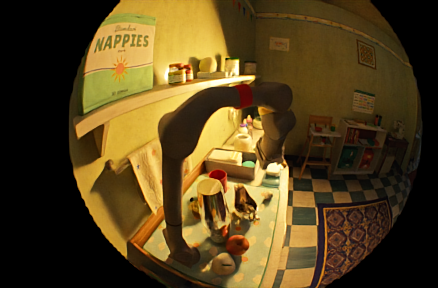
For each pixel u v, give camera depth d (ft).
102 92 0.564
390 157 5.616
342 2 3.934
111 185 0.949
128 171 1.246
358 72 5.960
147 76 0.997
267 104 1.017
